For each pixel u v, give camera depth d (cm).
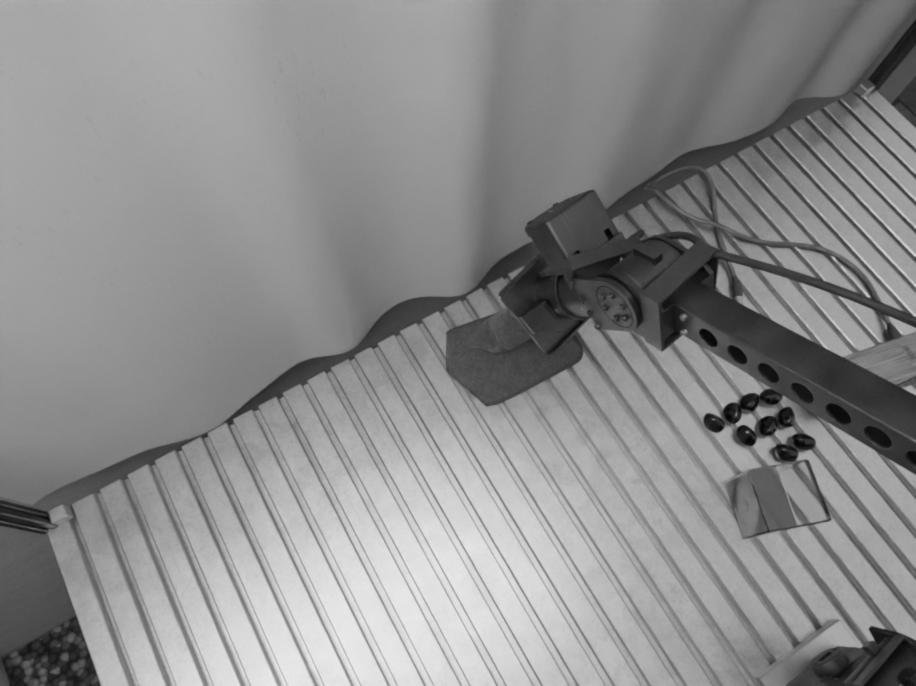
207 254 64.3
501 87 64.8
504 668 81.0
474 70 59.1
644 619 83.4
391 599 83.7
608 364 96.0
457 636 82.2
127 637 81.5
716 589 84.9
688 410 94.9
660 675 81.1
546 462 90.5
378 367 95.1
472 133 66.7
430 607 83.4
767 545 87.0
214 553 85.3
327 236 70.6
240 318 76.5
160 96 47.4
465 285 97.2
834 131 112.4
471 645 81.9
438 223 80.6
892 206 107.4
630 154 94.2
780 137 111.7
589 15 65.4
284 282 74.7
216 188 57.7
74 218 50.6
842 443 92.8
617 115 82.0
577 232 61.6
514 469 90.5
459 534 86.8
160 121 49.3
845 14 91.9
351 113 59.3
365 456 90.3
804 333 98.4
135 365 69.2
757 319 51.0
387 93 59.5
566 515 87.9
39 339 58.7
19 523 80.3
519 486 90.4
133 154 50.1
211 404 85.9
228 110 50.2
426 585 84.4
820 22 90.5
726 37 83.4
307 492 88.4
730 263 101.6
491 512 87.9
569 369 96.9
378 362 95.4
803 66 99.2
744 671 82.6
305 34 49.2
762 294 100.7
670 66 80.0
